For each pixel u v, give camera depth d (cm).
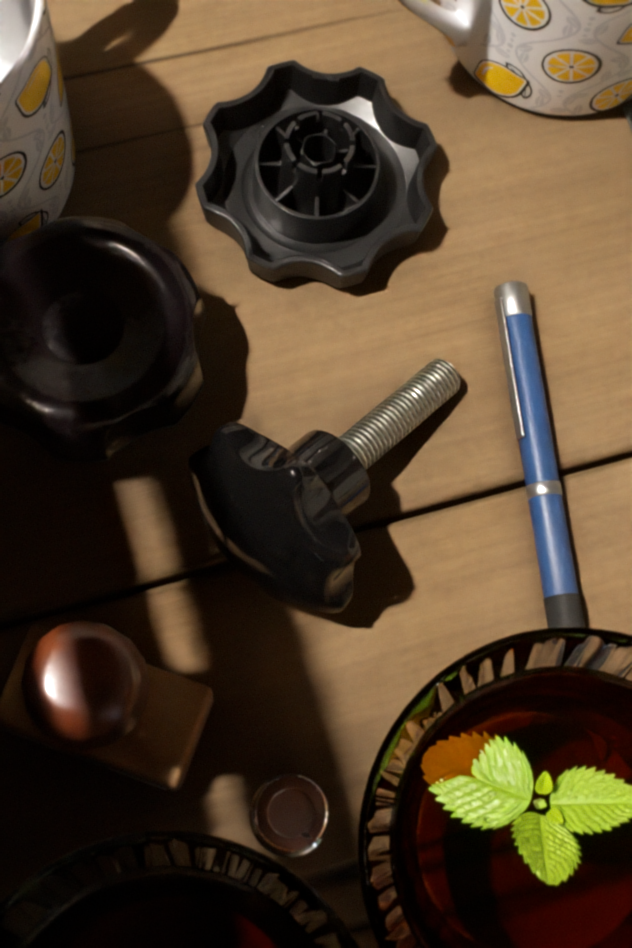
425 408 38.5
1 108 33.3
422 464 39.3
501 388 40.1
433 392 38.7
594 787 27.5
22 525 38.3
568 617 37.2
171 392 36.0
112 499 38.6
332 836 36.2
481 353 40.4
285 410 39.6
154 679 35.2
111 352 36.6
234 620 37.8
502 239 41.6
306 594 35.2
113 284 37.0
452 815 27.6
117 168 41.7
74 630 30.2
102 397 35.6
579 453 39.6
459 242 41.5
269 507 33.8
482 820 27.5
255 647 37.6
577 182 42.3
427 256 41.3
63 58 42.8
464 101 42.9
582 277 41.3
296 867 35.9
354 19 43.6
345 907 35.7
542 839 26.9
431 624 38.0
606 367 40.5
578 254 41.5
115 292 37.0
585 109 42.2
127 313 36.9
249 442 34.4
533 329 39.9
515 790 27.8
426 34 43.6
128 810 36.1
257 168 40.1
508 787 27.8
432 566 38.5
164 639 37.5
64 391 35.7
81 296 37.0
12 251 36.7
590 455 39.7
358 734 37.0
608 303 41.1
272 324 40.4
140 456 39.0
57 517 38.4
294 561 34.3
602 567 38.7
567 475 39.6
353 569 35.4
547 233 41.7
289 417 39.6
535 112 42.9
